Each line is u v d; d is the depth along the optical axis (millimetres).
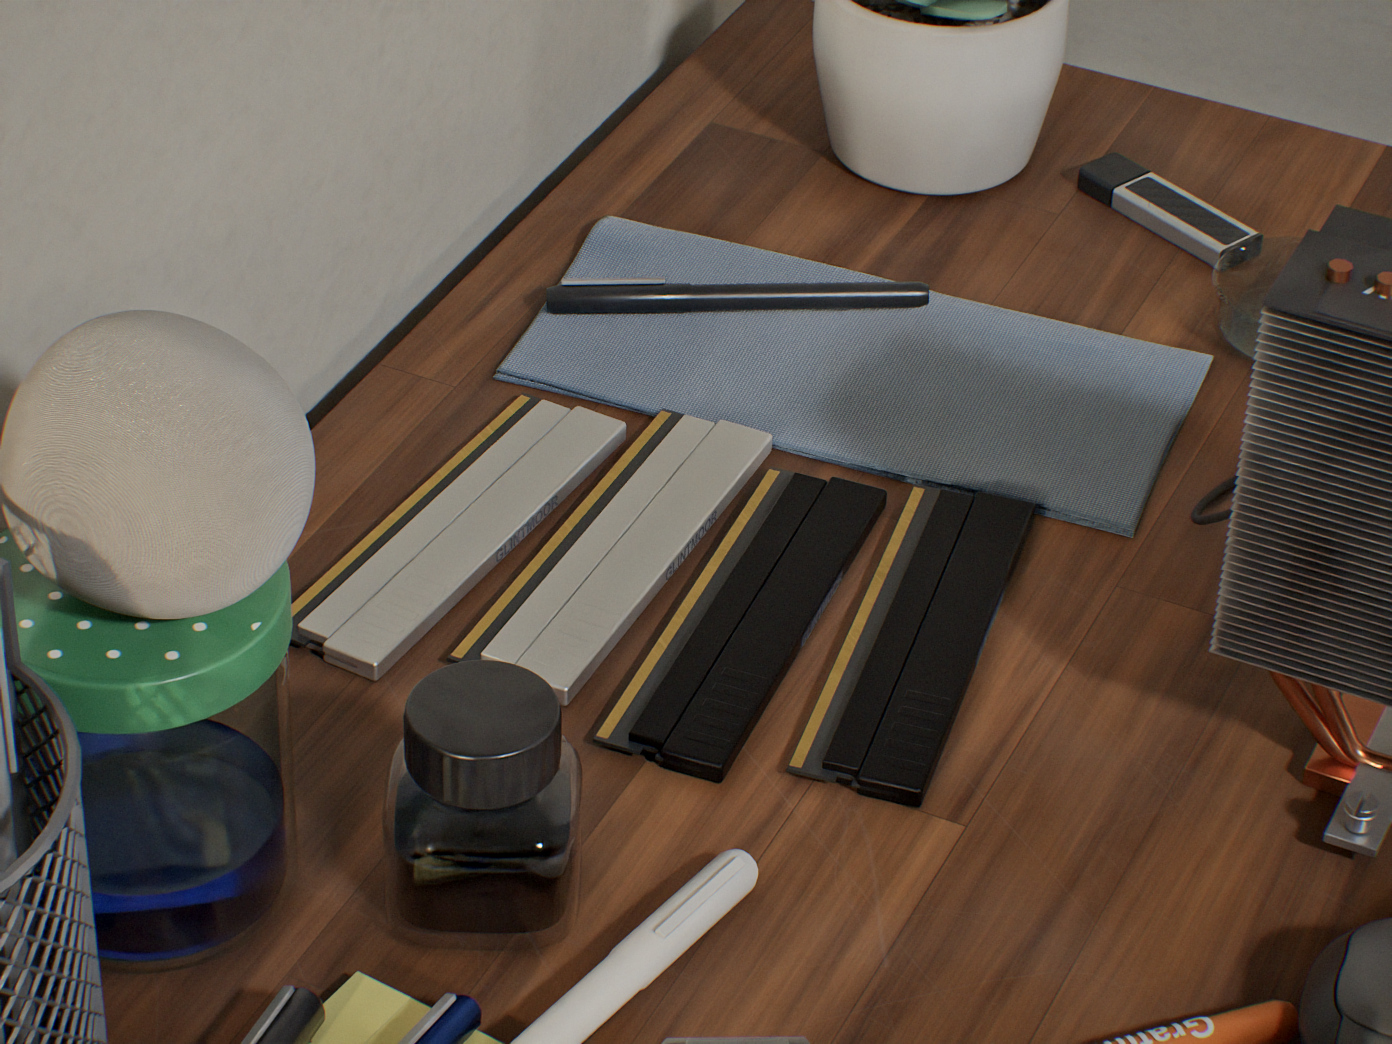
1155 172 1135
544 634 914
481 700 809
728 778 879
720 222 1100
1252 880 853
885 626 921
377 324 1060
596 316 1050
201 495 735
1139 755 891
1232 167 1140
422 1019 783
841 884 847
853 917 838
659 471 976
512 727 801
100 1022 748
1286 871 856
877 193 1118
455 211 1090
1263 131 1160
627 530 954
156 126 901
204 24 909
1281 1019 799
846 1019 809
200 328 759
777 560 945
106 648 764
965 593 934
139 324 754
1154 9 1650
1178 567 958
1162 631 934
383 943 825
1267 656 853
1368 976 781
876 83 1089
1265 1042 799
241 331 978
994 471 989
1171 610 942
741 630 918
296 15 955
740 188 1118
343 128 1001
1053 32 1092
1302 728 902
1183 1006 816
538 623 918
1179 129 1159
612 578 935
